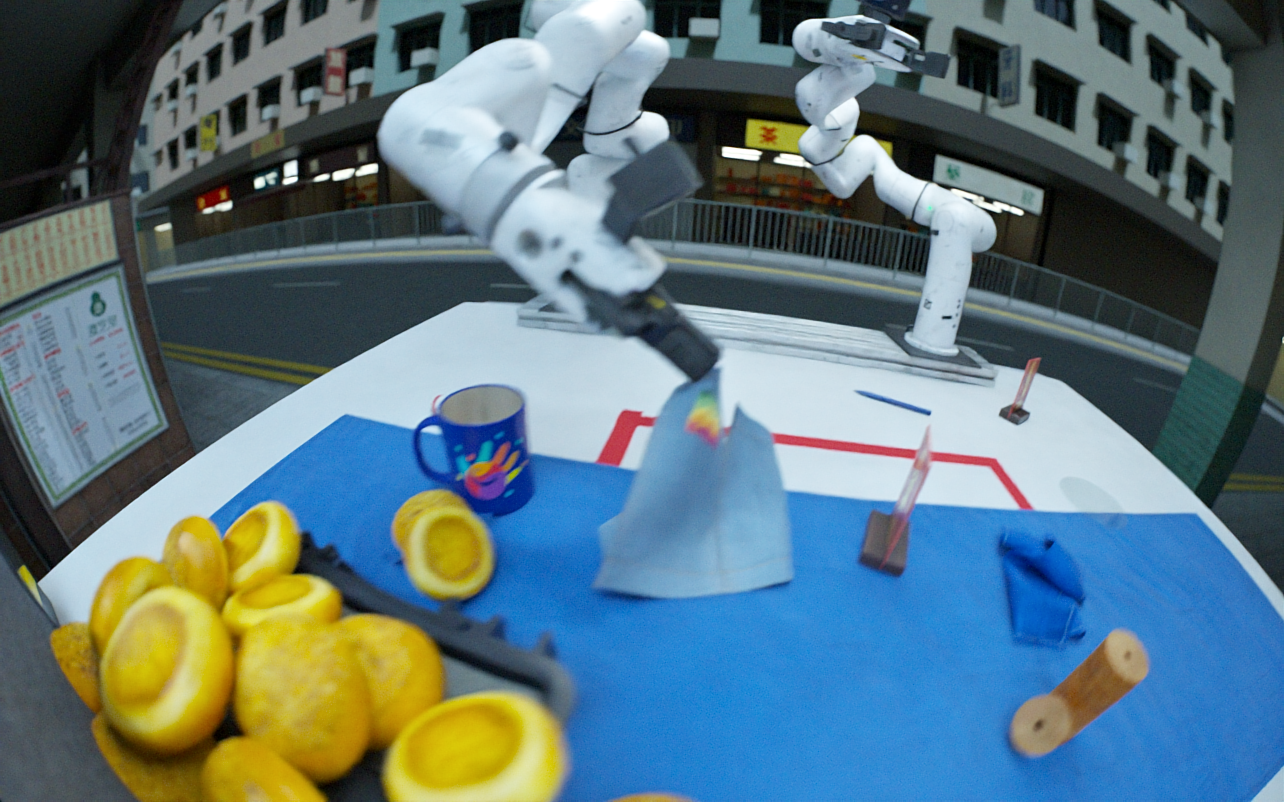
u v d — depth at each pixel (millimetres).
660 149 225
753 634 278
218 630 100
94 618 67
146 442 1020
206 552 155
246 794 61
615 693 234
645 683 242
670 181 233
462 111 247
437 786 101
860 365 786
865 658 251
